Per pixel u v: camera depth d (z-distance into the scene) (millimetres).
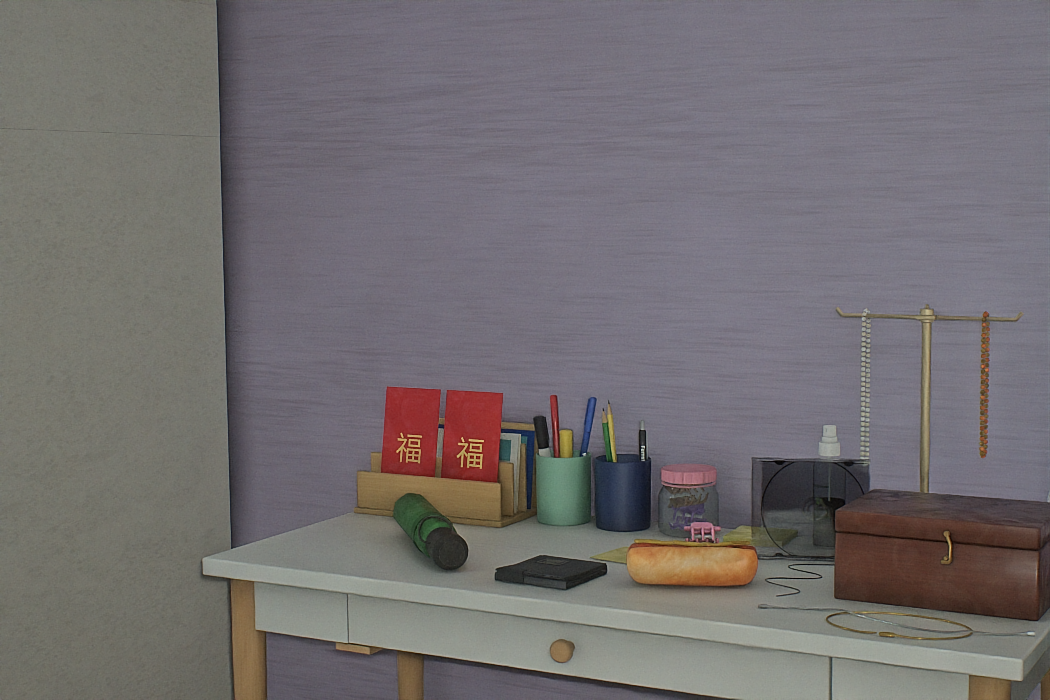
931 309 1962
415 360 2420
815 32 2084
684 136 2183
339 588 1943
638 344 2243
